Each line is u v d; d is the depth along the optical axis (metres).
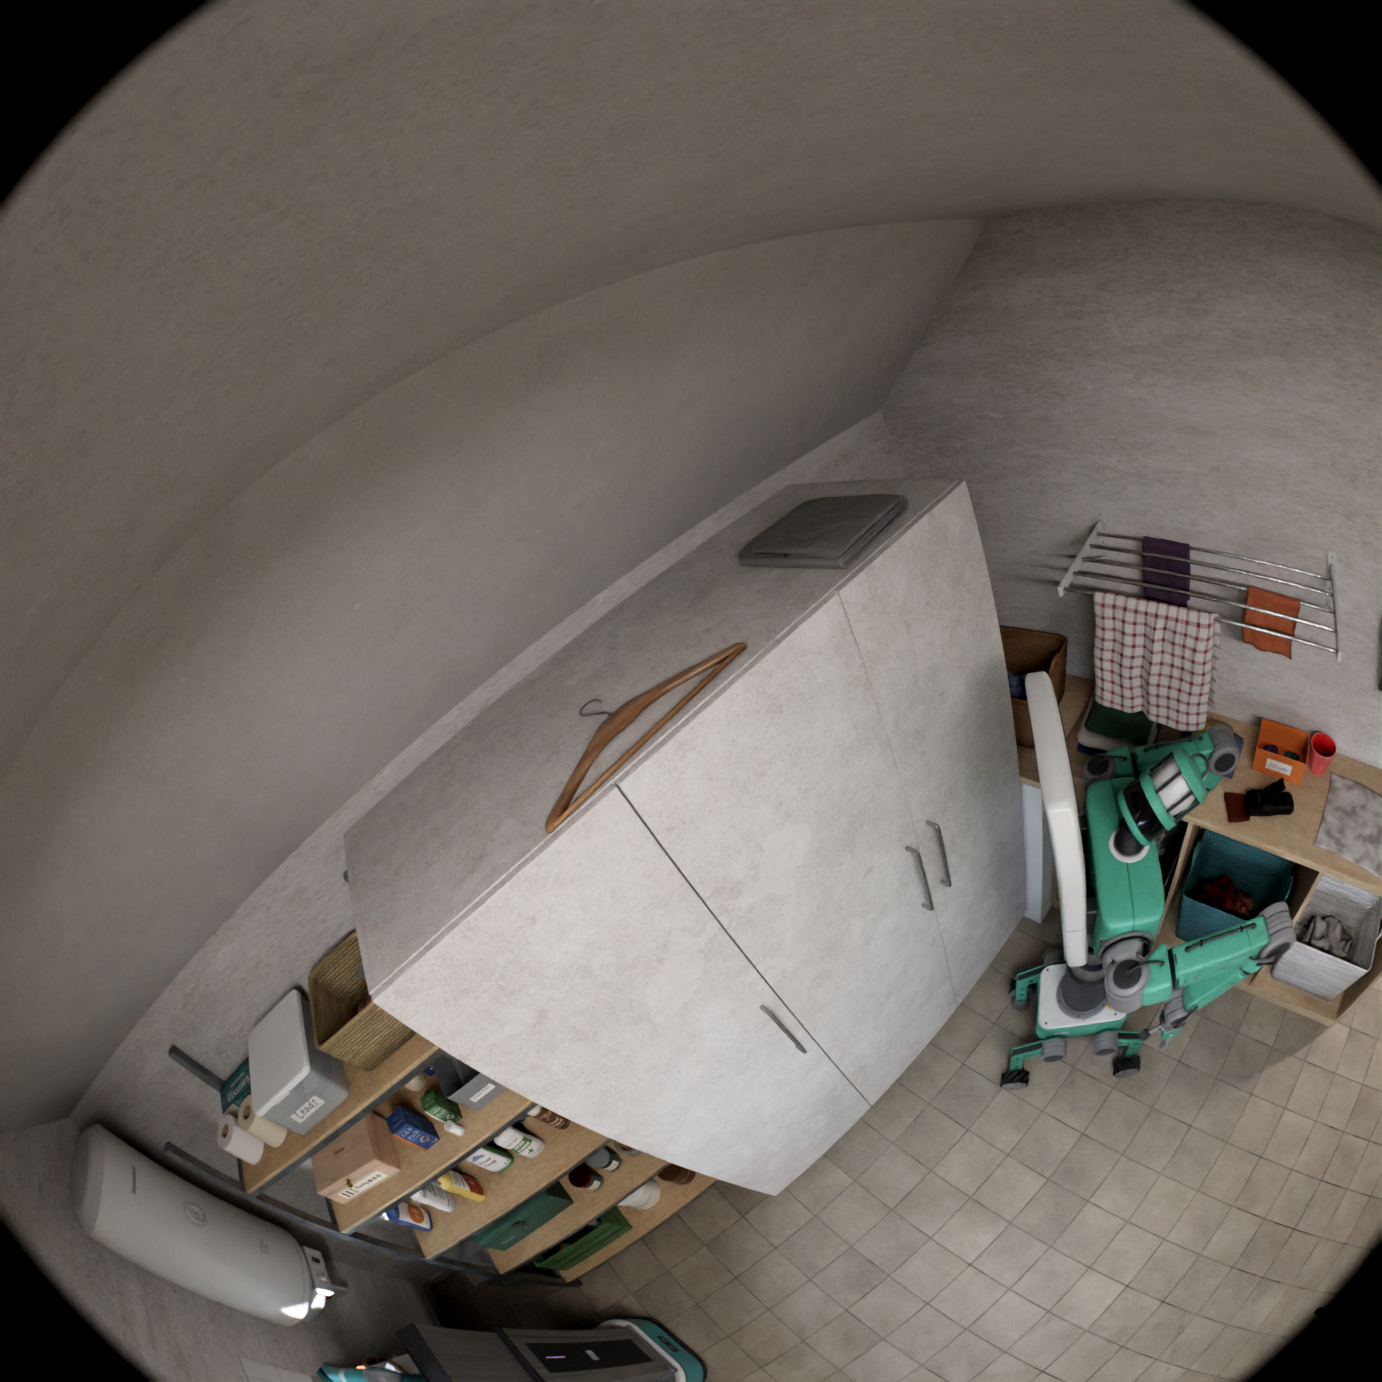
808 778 1.071
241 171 0.065
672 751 0.886
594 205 0.283
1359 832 0.762
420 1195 1.124
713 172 0.294
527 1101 1.134
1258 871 1.385
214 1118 0.970
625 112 0.159
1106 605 1.179
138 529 0.262
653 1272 1.495
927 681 1.225
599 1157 1.488
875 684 1.121
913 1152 1.584
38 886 0.382
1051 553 1.640
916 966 1.569
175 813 0.647
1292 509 0.816
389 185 0.134
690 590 1.300
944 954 1.671
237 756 0.719
